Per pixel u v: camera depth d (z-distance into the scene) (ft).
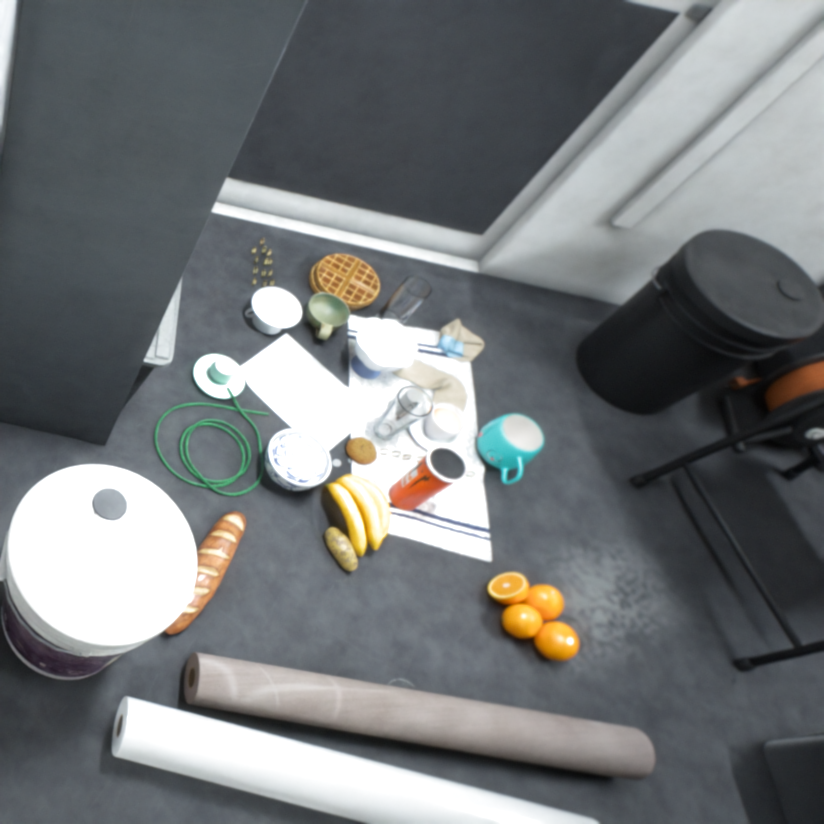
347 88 6.196
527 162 6.437
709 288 5.733
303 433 5.926
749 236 6.036
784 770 5.215
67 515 4.308
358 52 5.938
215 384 6.293
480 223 7.027
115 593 4.124
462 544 5.869
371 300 6.796
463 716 4.921
